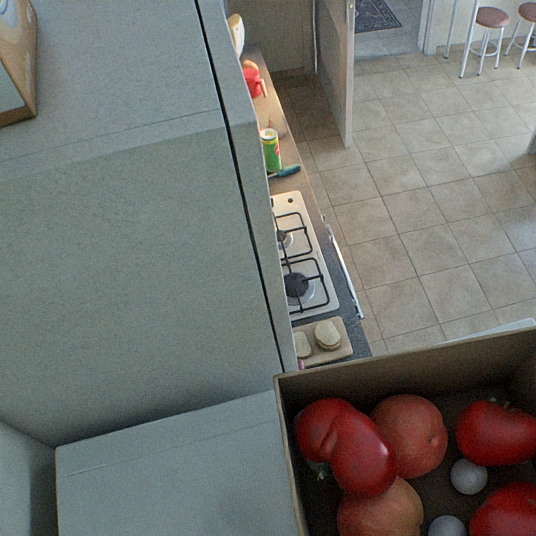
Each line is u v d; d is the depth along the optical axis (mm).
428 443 461
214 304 427
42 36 332
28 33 309
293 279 1732
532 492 445
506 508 416
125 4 351
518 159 3375
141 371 486
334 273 1786
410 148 3409
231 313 447
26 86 276
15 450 499
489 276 2881
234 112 286
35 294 345
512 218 3104
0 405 459
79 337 406
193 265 374
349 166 3314
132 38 326
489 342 447
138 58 313
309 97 3688
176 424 541
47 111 287
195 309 424
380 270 2895
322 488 506
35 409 486
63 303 363
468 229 3053
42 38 330
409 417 457
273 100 2274
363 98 3684
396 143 3433
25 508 487
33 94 287
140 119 281
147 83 299
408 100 3678
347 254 2950
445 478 511
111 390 501
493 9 3571
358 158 3353
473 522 425
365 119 3560
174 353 476
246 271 401
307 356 1592
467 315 2751
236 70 307
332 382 451
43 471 546
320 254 1818
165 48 319
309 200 1958
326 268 1788
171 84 298
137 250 341
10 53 261
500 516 410
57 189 276
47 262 322
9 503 461
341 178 3258
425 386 513
